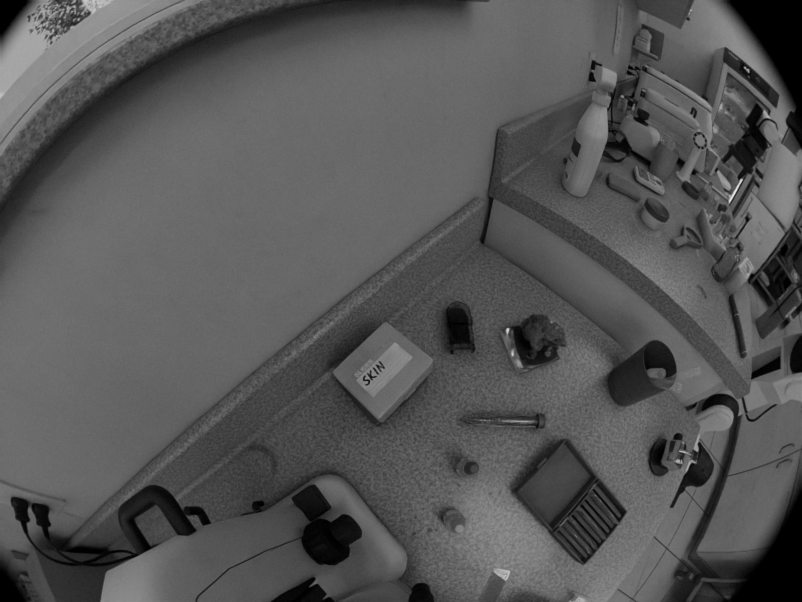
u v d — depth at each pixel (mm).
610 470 265
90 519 191
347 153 232
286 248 254
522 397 355
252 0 79
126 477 238
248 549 141
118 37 66
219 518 299
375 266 375
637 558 164
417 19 168
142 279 164
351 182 258
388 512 298
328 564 190
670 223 345
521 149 417
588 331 389
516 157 422
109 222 123
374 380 329
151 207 142
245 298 253
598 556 196
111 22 61
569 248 405
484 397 366
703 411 371
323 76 166
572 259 413
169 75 97
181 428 281
